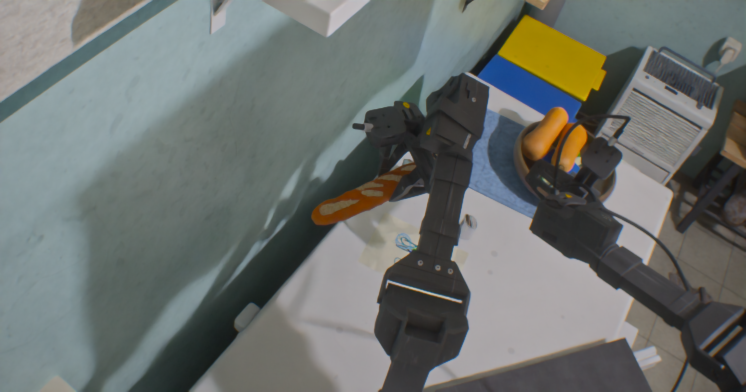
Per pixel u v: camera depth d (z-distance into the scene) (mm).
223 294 1277
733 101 2363
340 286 1193
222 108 865
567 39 2446
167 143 790
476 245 1288
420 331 714
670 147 2326
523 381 1073
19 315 698
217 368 1063
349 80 1247
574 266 1282
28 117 557
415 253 782
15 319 695
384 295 739
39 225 649
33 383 802
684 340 700
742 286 2319
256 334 1112
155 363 1153
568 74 2314
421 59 1636
